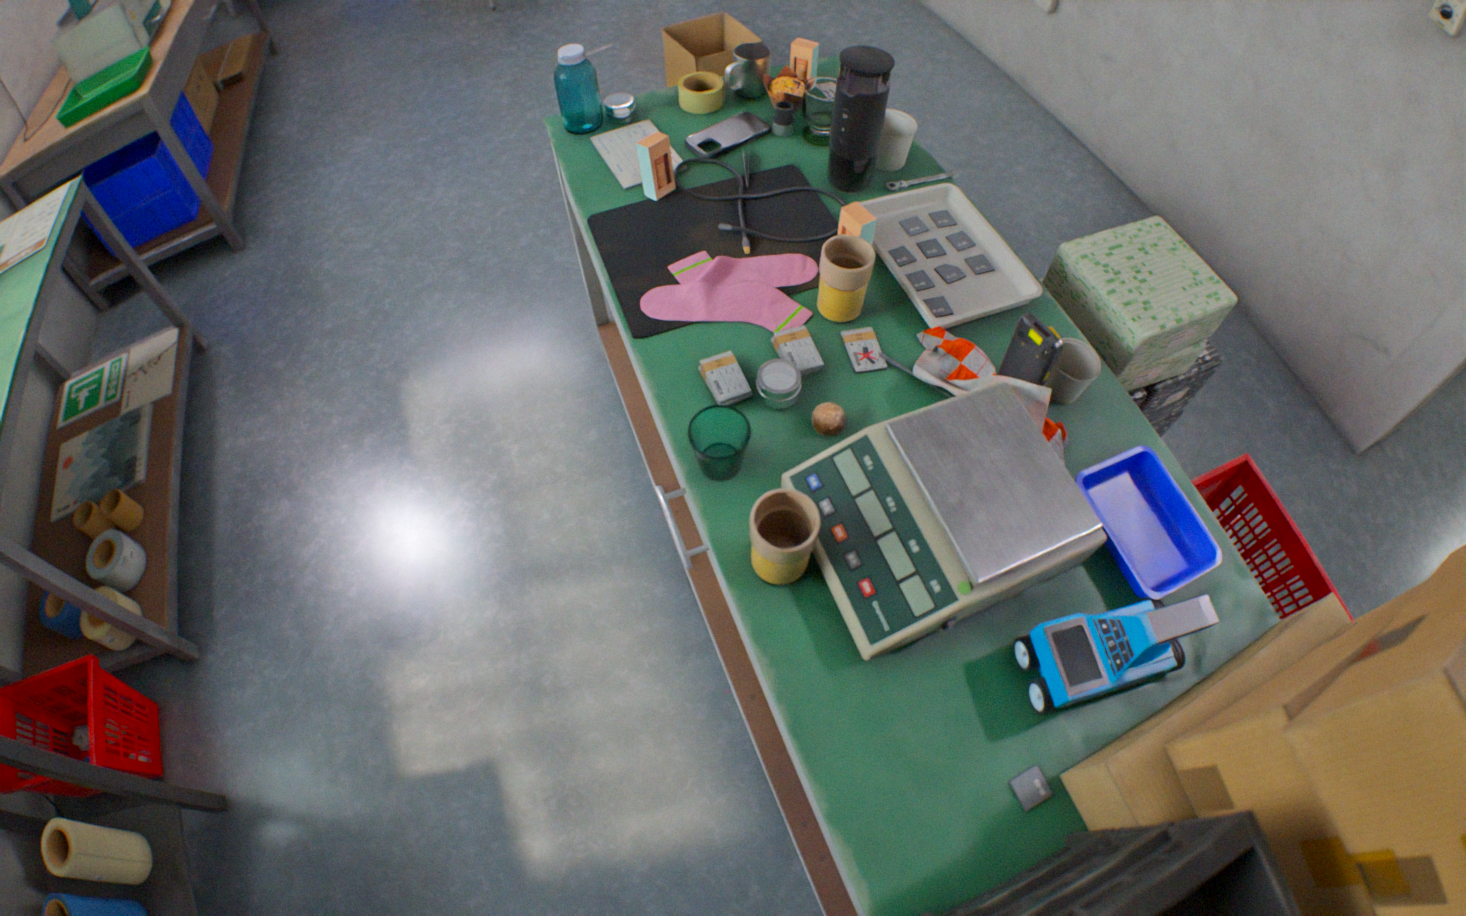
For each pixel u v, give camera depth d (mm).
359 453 1896
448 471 1867
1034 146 2638
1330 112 1595
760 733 1381
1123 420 998
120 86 1664
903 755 766
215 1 2363
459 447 1906
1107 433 986
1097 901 474
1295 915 373
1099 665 735
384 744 1497
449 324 2136
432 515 1799
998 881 692
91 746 1164
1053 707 760
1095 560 885
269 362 2071
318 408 1976
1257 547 1494
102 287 2148
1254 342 2132
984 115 2740
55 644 1427
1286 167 1826
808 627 844
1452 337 1452
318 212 2449
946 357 1034
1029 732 775
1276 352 2113
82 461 1708
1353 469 1877
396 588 1694
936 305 1097
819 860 1255
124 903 1056
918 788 747
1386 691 360
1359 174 1584
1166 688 795
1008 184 2500
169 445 1747
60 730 1436
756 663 928
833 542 848
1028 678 808
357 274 2263
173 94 1909
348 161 2612
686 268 1138
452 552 1747
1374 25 1326
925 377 1006
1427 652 358
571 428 1937
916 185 1263
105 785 1015
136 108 1725
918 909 680
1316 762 431
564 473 1865
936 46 3042
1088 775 682
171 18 2025
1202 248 2289
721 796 1461
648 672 1600
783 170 1275
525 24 3168
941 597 779
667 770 1488
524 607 1676
